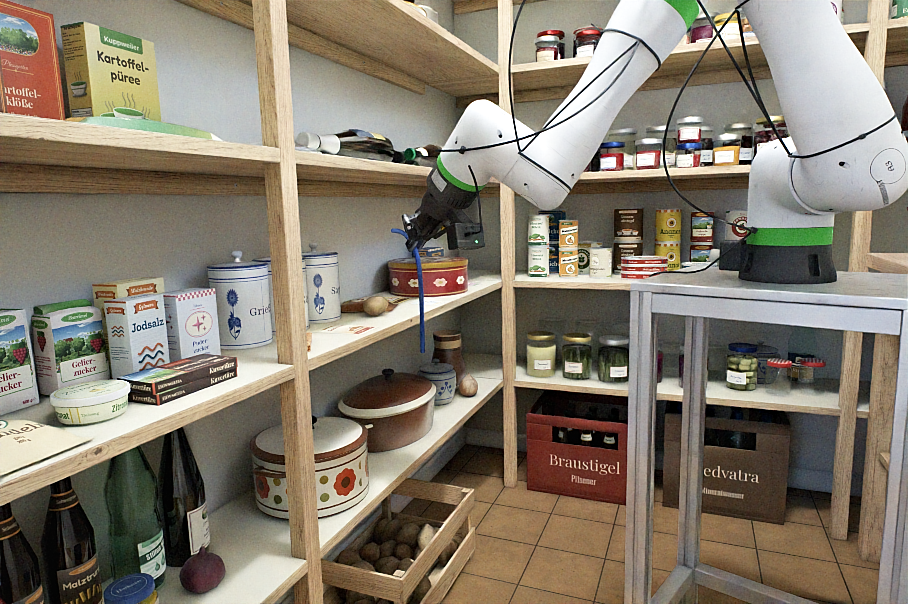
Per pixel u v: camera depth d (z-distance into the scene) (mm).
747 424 1852
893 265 1386
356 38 1506
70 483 944
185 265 1142
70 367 844
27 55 782
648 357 1105
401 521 1834
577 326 2320
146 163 896
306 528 1037
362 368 1770
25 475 595
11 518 795
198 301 974
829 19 816
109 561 1012
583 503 2027
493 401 2504
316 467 1162
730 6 1966
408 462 1436
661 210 2037
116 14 991
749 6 850
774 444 1831
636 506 1168
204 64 1169
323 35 1473
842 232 1940
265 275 1143
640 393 1132
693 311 1043
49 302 904
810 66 827
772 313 963
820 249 1023
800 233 1019
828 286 986
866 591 1535
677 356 2194
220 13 1172
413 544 1676
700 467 1402
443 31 1515
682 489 1412
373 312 1398
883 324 870
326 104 1555
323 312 1357
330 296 1363
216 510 1229
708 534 1818
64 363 836
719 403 1842
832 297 905
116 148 690
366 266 1772
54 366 829
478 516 1961
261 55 925
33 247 879
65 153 728
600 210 2222
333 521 1172
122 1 1000
